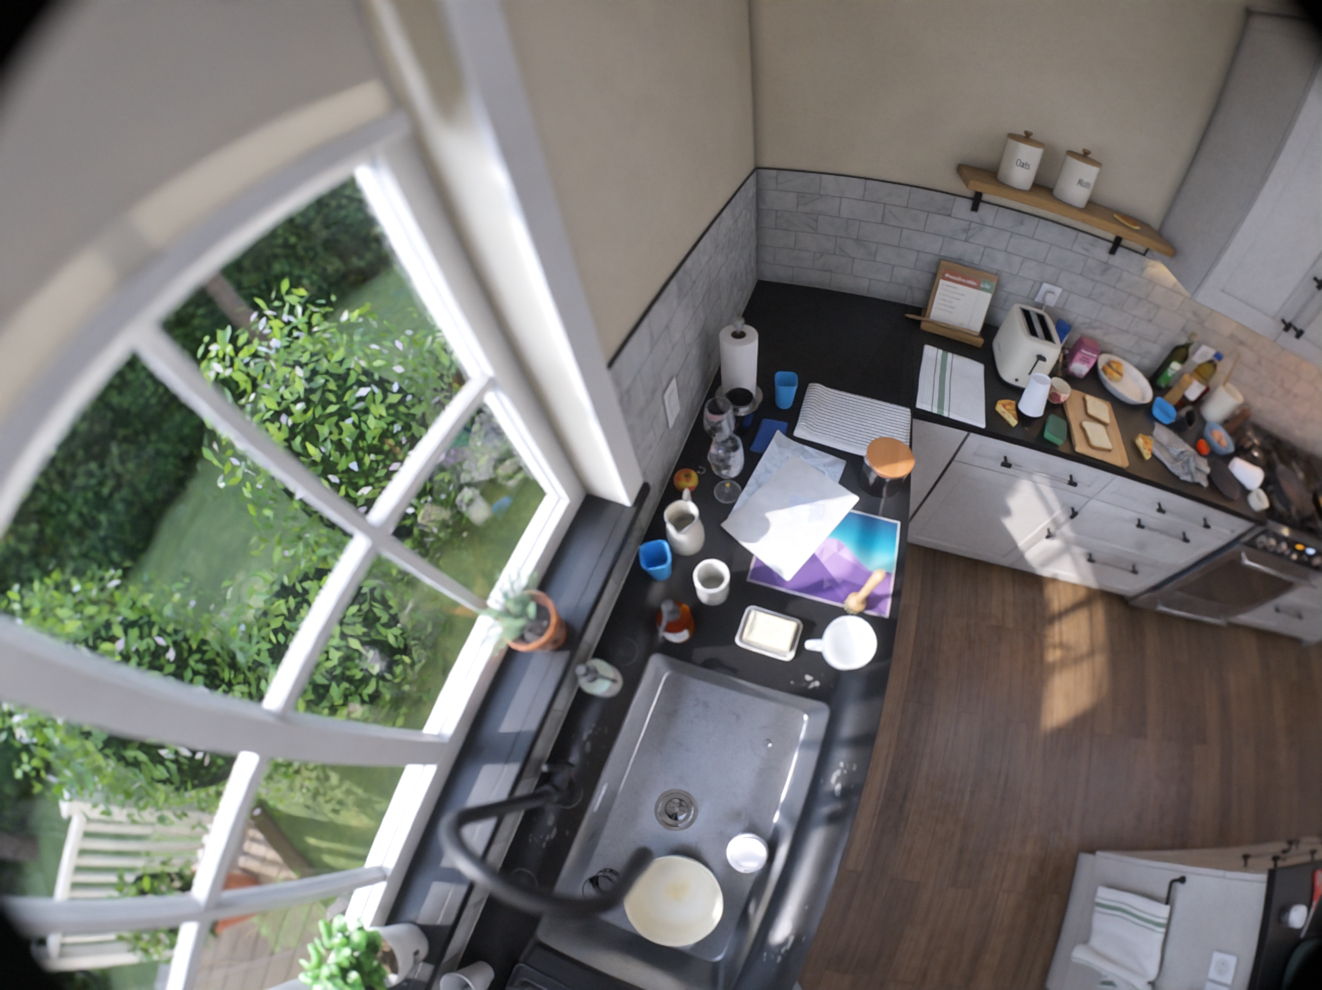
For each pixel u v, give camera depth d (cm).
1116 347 111.6
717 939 66.9
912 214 114.9
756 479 106.7
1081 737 119.8
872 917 101.6
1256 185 33.0
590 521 87.6
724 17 66.5
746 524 100.4
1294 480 67.0
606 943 61.8
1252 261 44.6
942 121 86.4
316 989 23.9
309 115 19.9
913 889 104.7
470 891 49.8
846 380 123.4
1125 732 114.0
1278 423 81.3
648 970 55.5
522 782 67.5
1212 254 53.2
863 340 133.4
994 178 86.9
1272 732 79.0
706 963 62.3
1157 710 113.4
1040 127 73.2
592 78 40.2
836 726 72.8
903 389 119.0
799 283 156.0
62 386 10.3
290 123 18.9
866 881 110.4
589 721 79.2
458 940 50.1
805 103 98.4
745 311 148.7
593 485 87.0
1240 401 81.8
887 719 144.5
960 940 87.7
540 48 31.0
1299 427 74.1
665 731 98.4
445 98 27.4
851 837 121.3
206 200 16.1
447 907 46.9
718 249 104.6
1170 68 37.7
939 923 94.1
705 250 95.2
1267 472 78.8
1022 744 126.0
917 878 106.8
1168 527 98.9
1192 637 124.4
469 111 28.4
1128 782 101.6
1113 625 141.6
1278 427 82.2
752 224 133.9
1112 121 59.4
